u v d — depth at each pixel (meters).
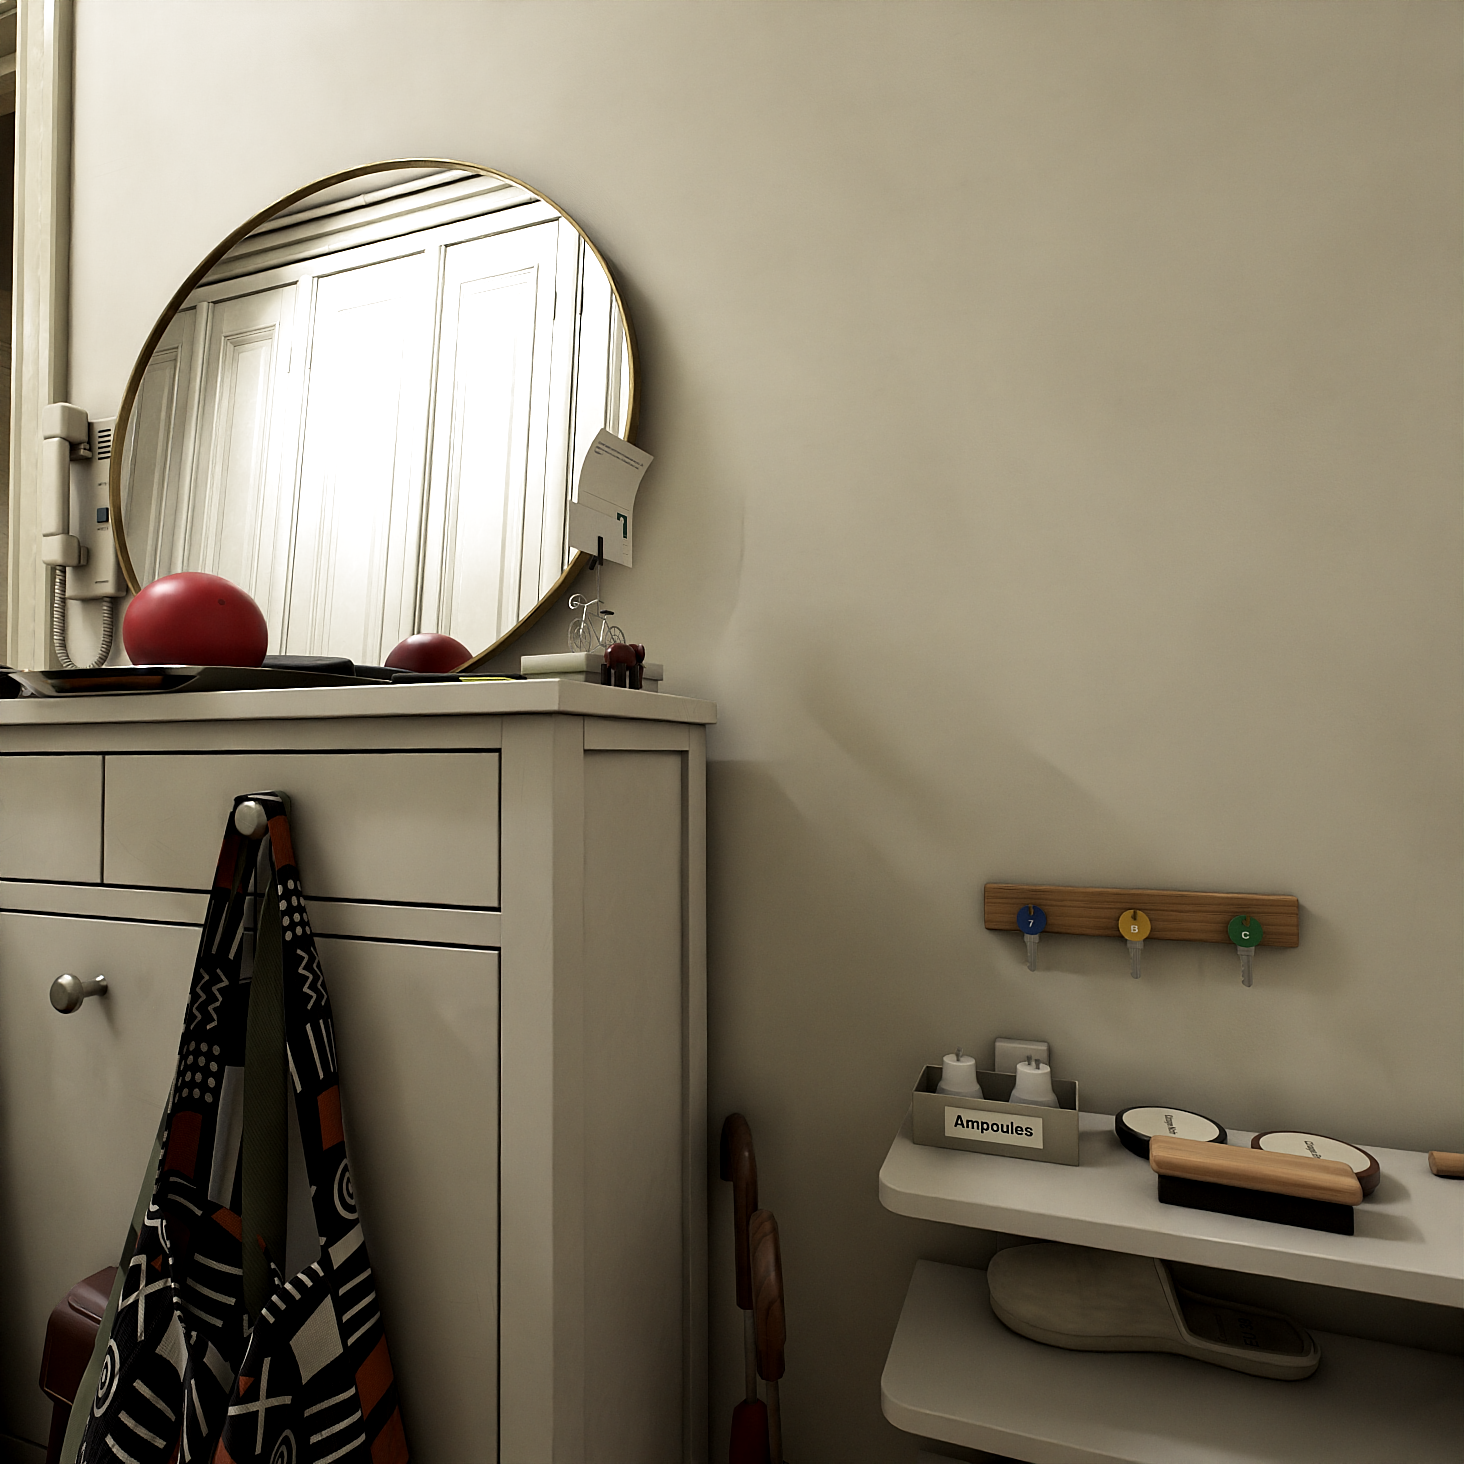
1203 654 0.760
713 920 0.901
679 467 0.925
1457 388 0.705
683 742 0.835
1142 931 0.745
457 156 1.025
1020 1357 0.677
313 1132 0.638
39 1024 0.794
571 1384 0.636
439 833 0.657
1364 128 0.729
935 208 0.843
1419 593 0.710
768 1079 0.879
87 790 0.780
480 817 0.646
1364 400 0.725
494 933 0.640
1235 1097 0.745
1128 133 0.789
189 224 1.163
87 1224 0.768
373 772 0.678
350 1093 0.679
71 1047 0.780
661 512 0.930
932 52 0.848
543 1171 0.620
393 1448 0.623
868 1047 0.847
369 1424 0.613
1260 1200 0.587
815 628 0.873
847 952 0.855
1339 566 0.728
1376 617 0.719
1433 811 0.704
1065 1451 0.592
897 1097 0.837
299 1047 0.646
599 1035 0.697
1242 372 0.755
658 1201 0.791
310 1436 0.593
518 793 0.634
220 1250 0.638
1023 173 0.818
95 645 1.203
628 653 0.738
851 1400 0.845
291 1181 0.696
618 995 0.727
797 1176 0.867
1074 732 0.793
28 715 0.787
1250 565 0.750
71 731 0.788
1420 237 0.715
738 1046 0.890
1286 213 0.747
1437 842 0.702
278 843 0.673
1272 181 0.751
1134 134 0.787
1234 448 0.756
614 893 0.722
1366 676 0.721
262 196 1.122
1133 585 0.779
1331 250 0.735
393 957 0.669
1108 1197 0.619
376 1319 0.640
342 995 0.684
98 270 1.217
